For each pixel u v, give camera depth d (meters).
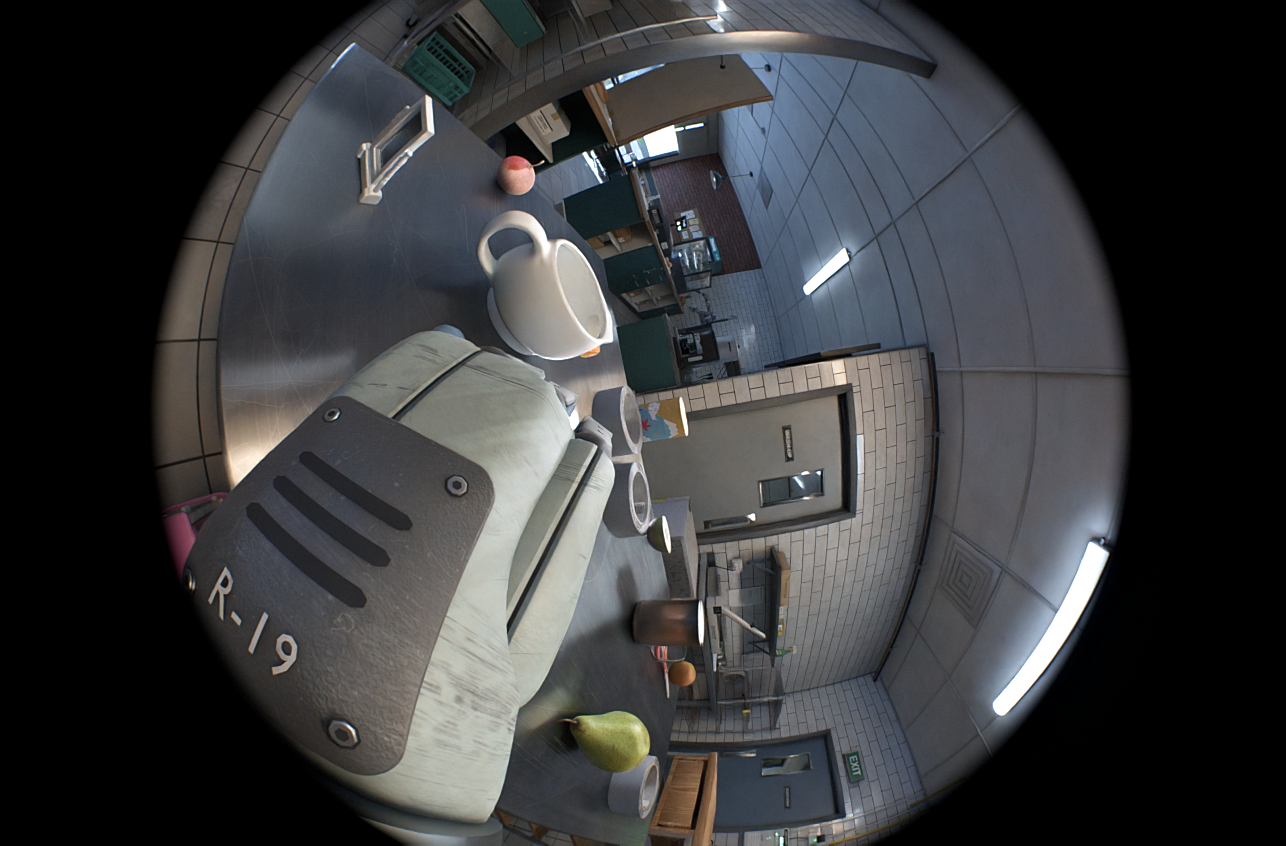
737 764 1.216
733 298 5.367
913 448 1.437
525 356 0.257
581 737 0.145
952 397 1.134
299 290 0.059
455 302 0.171
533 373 0.058
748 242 5.104
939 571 1.151
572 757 0.137
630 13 0.456
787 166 2.389
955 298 0.925
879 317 1.859
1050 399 0.355
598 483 0.052
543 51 0.595
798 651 1.816
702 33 0.439
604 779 0.151
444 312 0.161
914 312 1.374
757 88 0.775
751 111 2.370
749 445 1.822
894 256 1.389
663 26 0.432
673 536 1.289
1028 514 0.454
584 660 0.228
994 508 0.727
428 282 0.145
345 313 0.087
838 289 2.459
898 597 1.527
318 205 0.055
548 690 0.162
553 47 0.578
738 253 5.200
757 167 3.261
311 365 0.070
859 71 0.577
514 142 1.265
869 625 1.617
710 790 0.375
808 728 1.334
